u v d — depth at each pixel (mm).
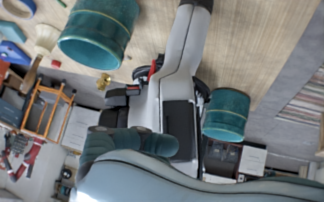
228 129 627
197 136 281
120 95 319
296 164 5148
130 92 319
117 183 74
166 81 297
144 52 608
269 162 5603
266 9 364
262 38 434
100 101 4372
